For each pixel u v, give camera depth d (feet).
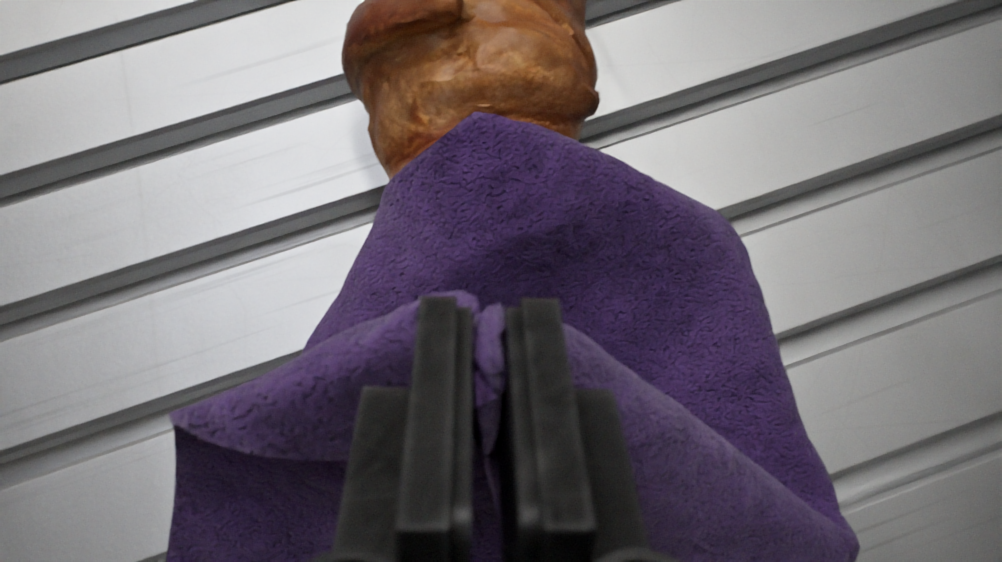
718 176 0.779
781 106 0.801
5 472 0.735
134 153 0.809
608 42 0.819
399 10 0.621
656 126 0.837
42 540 0.682
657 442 0.479
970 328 0.739
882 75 0.811
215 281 0.746
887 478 0.740
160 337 0.731
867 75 0.811
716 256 0.675
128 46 0.857
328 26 0.822
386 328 0.374
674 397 0.696
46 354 0.726
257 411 0.396
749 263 0.690
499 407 0.329
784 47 0.819
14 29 0.817
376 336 0.377
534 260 0.649
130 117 0.791
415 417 0.268
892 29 0.835
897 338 0.736
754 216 0.810
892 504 0.696
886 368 0.728
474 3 0.630
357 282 0.675
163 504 0.691
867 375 0.727
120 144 0.787
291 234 0.800
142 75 0.804
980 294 0.789
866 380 0.725
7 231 0.758
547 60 0.622
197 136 0.819
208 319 0.736
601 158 0.640
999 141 0.835
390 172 0.687
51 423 0.709
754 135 0.792
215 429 0.407
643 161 0.783
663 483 0.495
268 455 0.413
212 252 0.776
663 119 0.839
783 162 0.784
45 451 0.740
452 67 0.624
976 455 0.720
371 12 0.638
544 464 0.251
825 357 0.731
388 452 0.288
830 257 0.757
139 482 0.695
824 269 0.754
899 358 0.731
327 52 0.813
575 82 0.636
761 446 0.684
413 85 0.638
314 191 0.772
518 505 0.244
